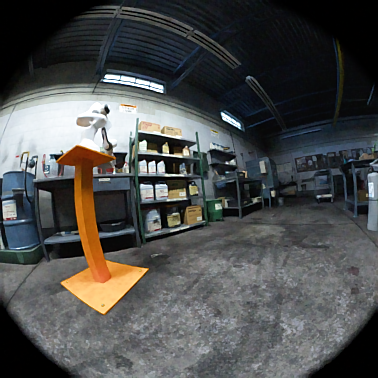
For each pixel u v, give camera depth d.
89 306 0.337
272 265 0.679
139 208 1.493
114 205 1.678
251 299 0.434
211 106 3.360
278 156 5.975
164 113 2.292
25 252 0.367
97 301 0.390
